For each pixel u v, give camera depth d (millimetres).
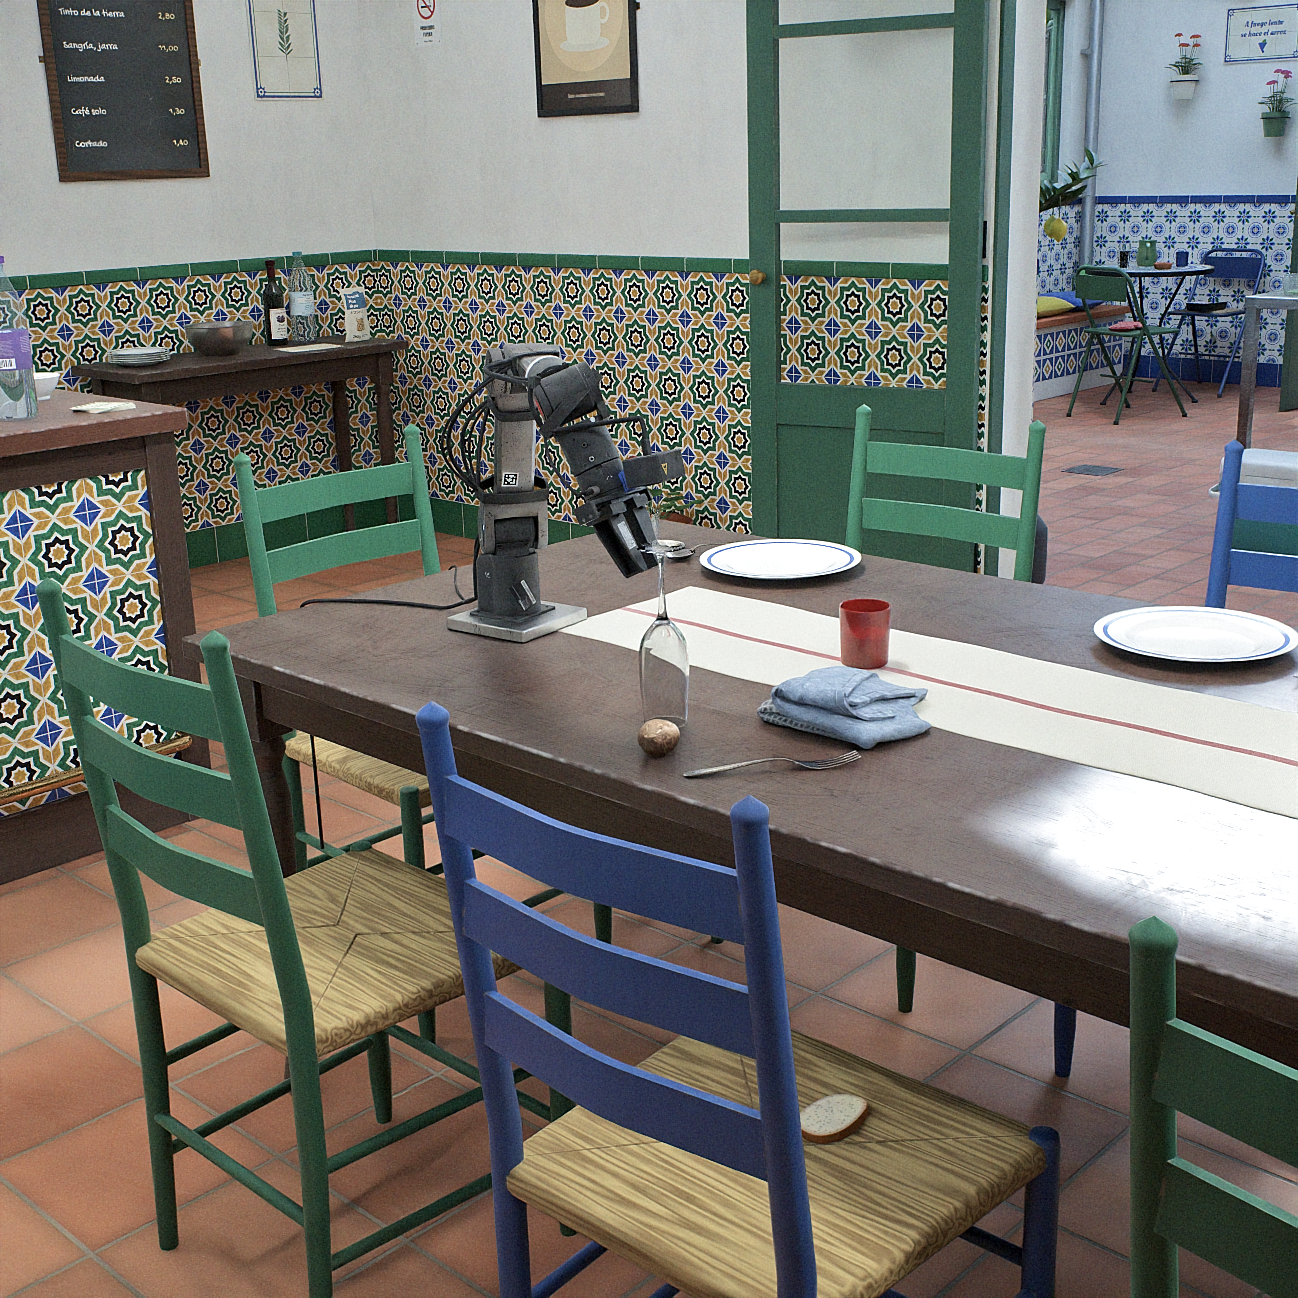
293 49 5953
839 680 1933
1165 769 1766
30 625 3343
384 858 2345
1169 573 5545
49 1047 2752
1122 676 2080
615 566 2716
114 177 5535
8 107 5255
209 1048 2734
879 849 1588
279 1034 1890
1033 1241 1661
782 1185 1332
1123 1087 2541
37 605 3347
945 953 1606
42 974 3003
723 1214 1536
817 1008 2802
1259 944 1379
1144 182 9867
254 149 5920
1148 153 9809
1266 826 1614
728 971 2938
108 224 5568
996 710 1967
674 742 1844
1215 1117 1006
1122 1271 2127
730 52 4994
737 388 5264
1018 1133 1648
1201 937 1394
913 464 3033
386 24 6040
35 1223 2291
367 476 2956
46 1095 2609
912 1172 1590
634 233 5431
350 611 2491
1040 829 1623
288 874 2473
